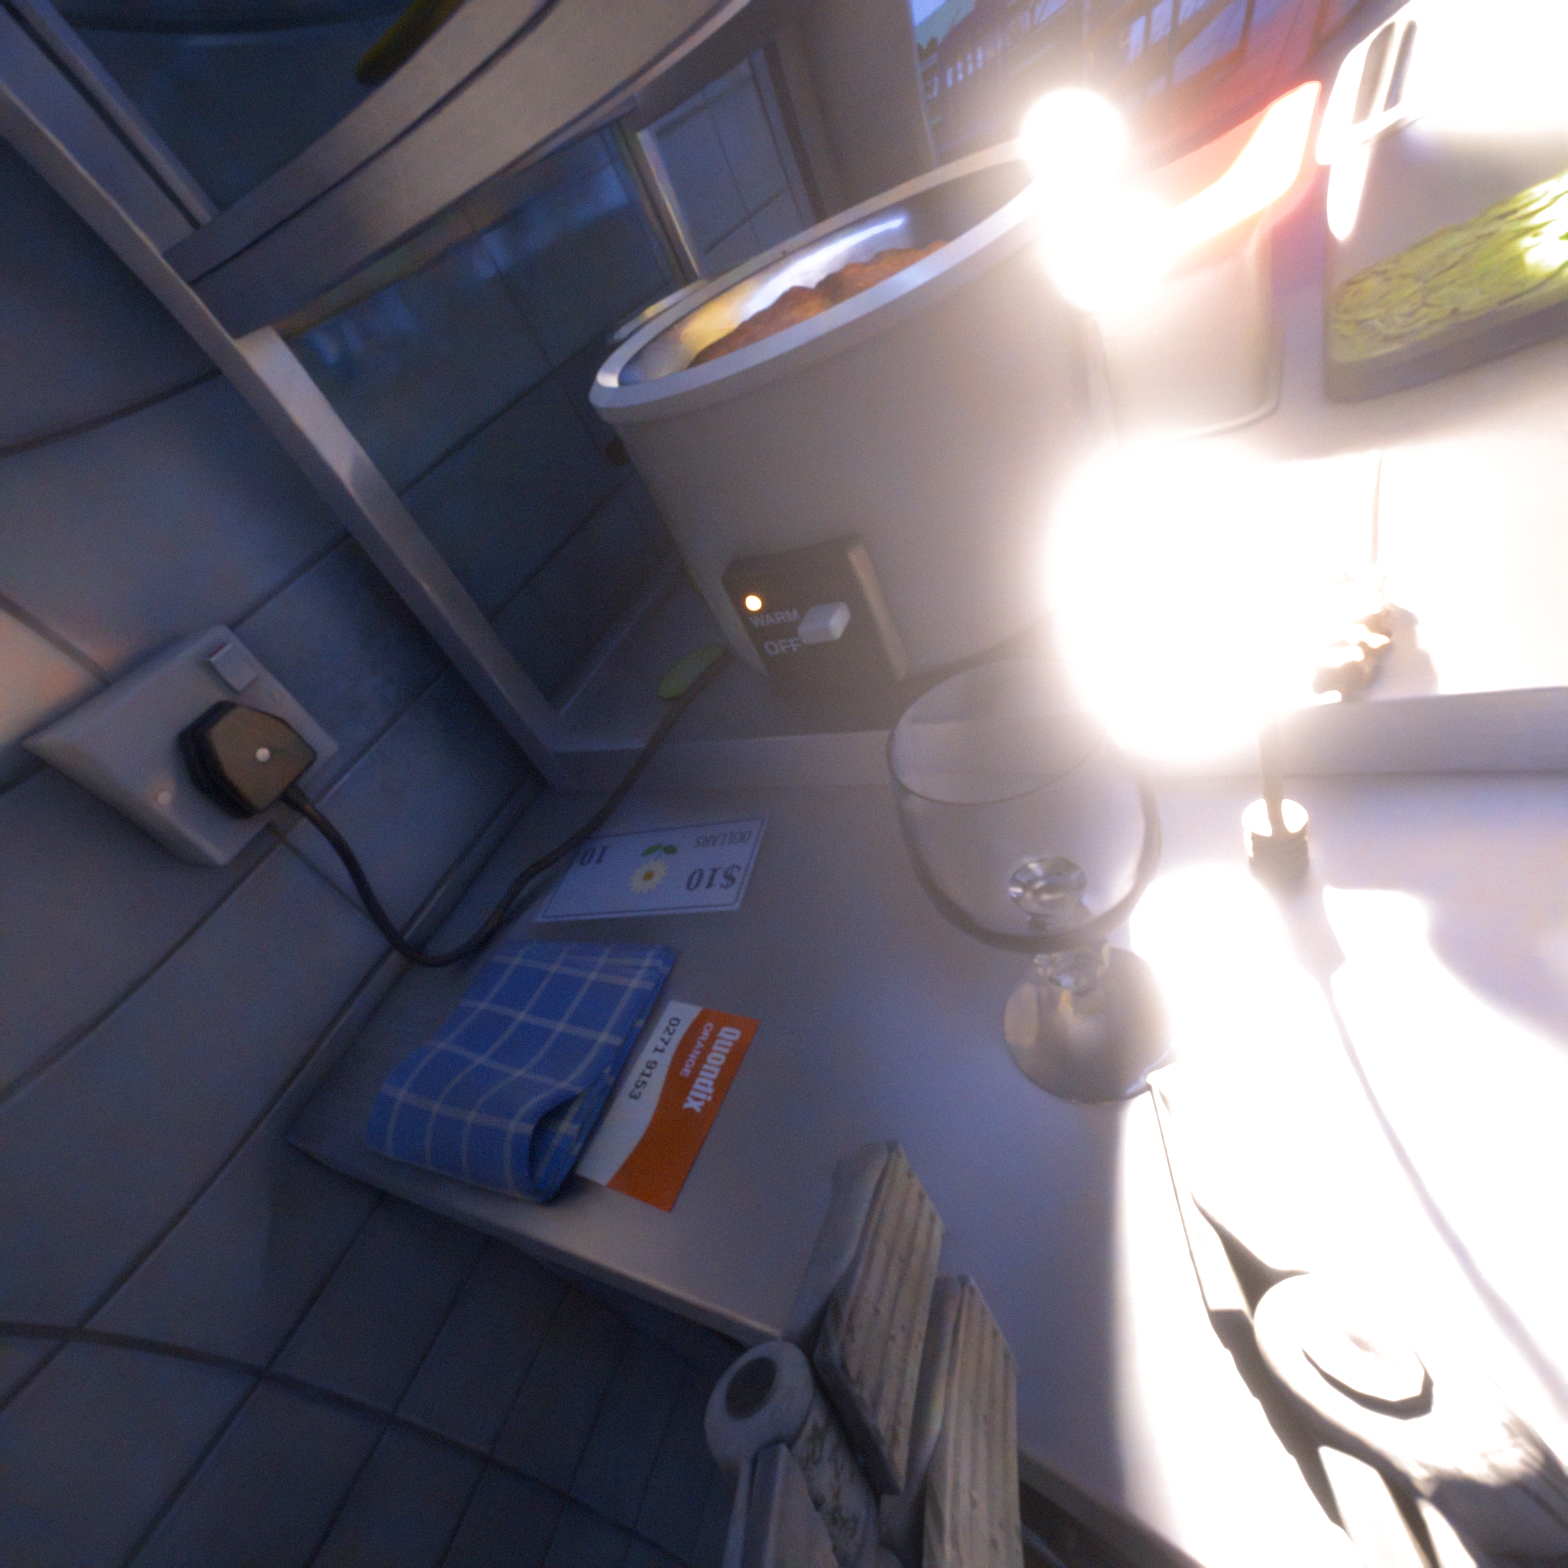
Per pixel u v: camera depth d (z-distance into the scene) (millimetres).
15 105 376
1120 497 419
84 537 407
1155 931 331
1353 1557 214
